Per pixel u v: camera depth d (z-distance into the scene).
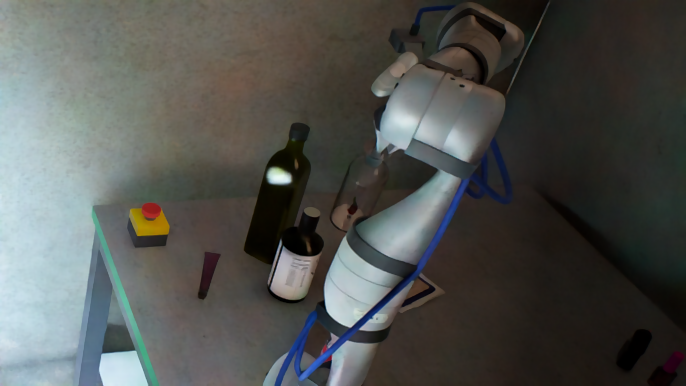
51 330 2.454
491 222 2.065
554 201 2.216
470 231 2.028
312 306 1.772
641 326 1.823
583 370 1.705
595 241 2.110
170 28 1.954
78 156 2.106
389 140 0.975
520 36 1.177
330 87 2.174
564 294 1.881
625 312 1.854
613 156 2.045
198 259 1.854
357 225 1.064
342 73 2.157
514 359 1.709
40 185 2.130
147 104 2.064
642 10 1.948
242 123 2.173
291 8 2.004
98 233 1.930
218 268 1.837
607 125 2.054
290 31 2.042
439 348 1.712
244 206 2.021
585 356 1.736
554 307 1.844
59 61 1.933
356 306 1.049
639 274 2.006
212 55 2.027
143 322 1.688
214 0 1.939
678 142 1.891
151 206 1.853
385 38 2.125
